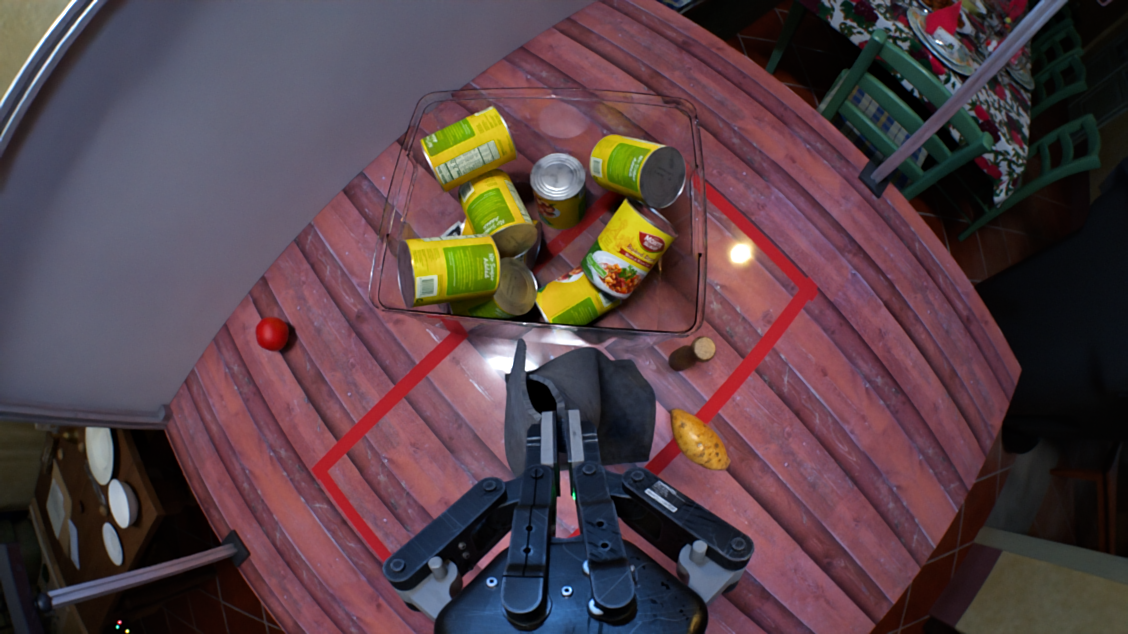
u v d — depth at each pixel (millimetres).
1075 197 1209
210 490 598
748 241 621
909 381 545
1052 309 652
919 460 512
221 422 626
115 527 564
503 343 617
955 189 1349
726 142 662
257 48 372
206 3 267
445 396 607
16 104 128
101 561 543
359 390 619
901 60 557
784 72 1532
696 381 583
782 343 583
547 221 631
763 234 622
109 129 264
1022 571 640
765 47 1571
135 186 346
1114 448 630
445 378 613
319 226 690
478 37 649
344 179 687
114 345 442
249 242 601
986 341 536
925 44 677
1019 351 785
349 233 680
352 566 556
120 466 598
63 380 356
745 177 645
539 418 218
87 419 414
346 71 514
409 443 596
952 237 1303
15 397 262
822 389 562
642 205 502
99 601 512
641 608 100
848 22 813
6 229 183
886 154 802
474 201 511
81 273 325
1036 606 483
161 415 613
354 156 665
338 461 597
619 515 153
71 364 364
